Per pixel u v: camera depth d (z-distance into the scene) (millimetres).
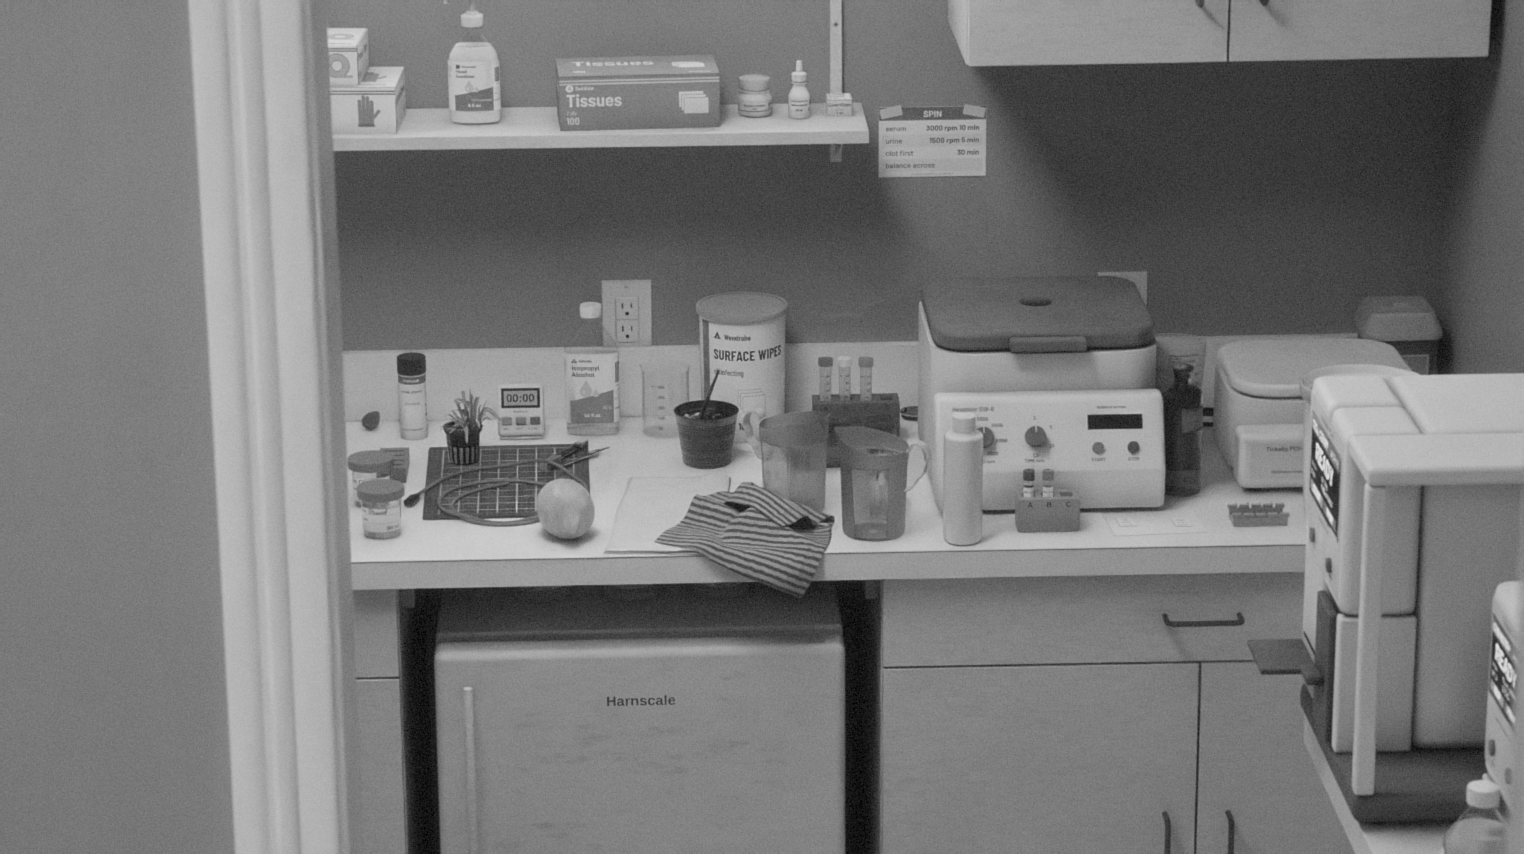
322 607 2498
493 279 5259
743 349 5147
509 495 4976
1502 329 4941
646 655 4815
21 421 2460
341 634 2527
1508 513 3831
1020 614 4821
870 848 5150
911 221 5255
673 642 4836
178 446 2469
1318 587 3977
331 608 2507
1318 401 3957
